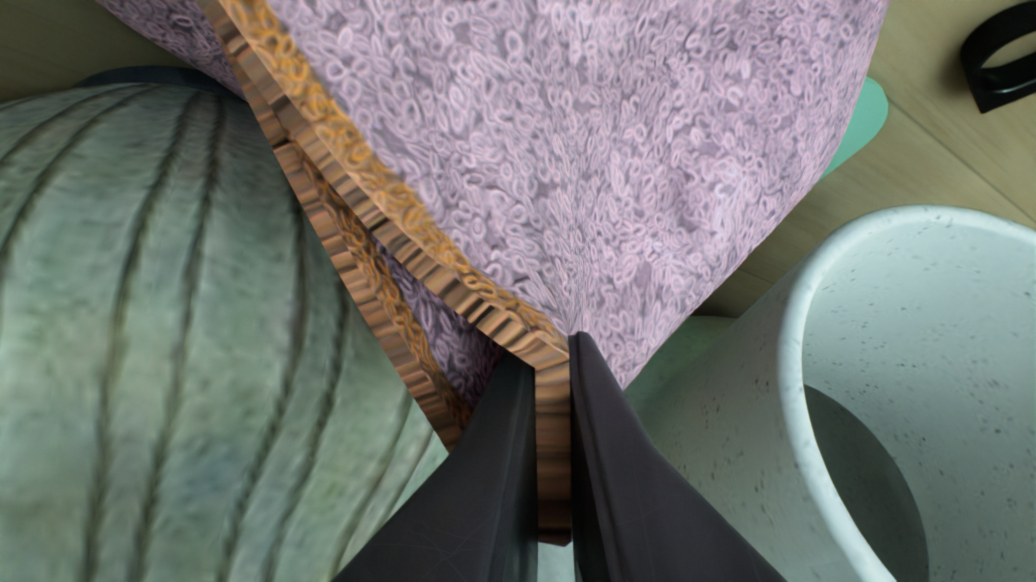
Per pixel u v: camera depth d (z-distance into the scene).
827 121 0.128
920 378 0.246
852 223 0.179
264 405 0.110
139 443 0.102
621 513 0.057
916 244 0.197
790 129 0.121
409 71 0.077
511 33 0.087
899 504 0.323
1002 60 0.192
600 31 0.099
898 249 0.199
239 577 0.112
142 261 0.106
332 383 0.116
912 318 0.229
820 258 0.171
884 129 0.217
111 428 0.100
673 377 0.264
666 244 0.112
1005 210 0.263
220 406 0.107
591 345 0.087
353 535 0.126
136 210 0.111
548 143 0.092
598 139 0.104
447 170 0.078
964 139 0.223
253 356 0.110
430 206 0.075
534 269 0.083
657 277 0.111
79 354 0.099
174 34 0.141
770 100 0.118
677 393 0.222
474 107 0.082
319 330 0.117
